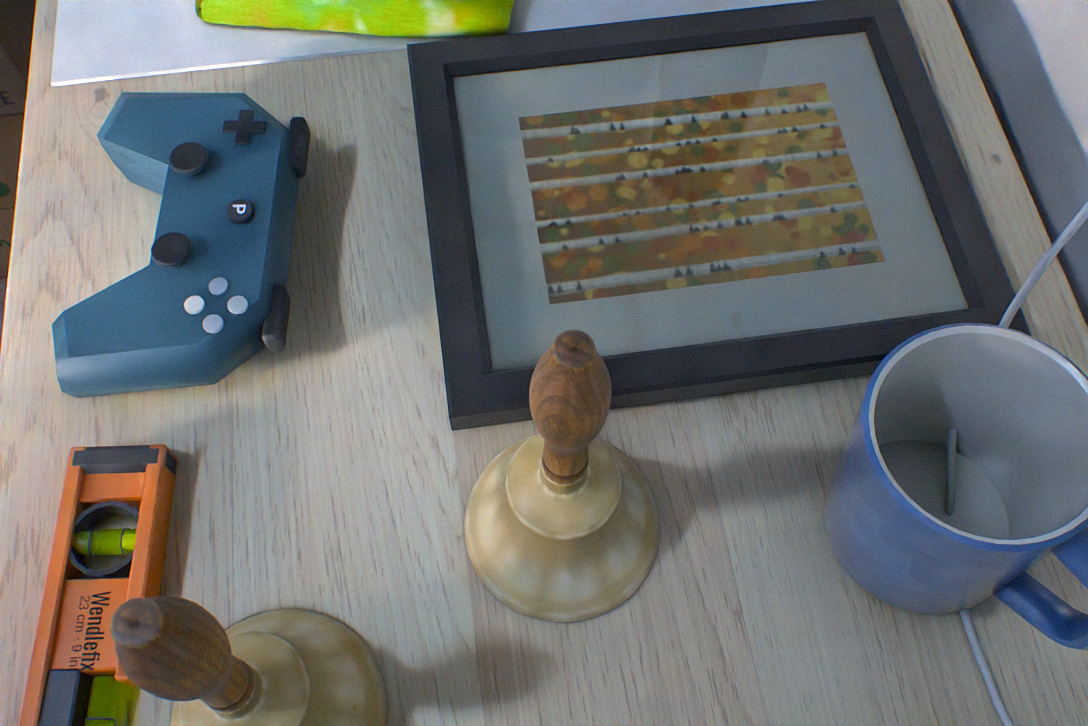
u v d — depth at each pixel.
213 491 0.438
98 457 0.425
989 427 0.410
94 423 0.451
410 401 0.457
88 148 0.517
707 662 0.408
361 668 0.397
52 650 0.394
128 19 0.552
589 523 0.377
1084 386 0.352
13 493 0.437
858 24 0.535
